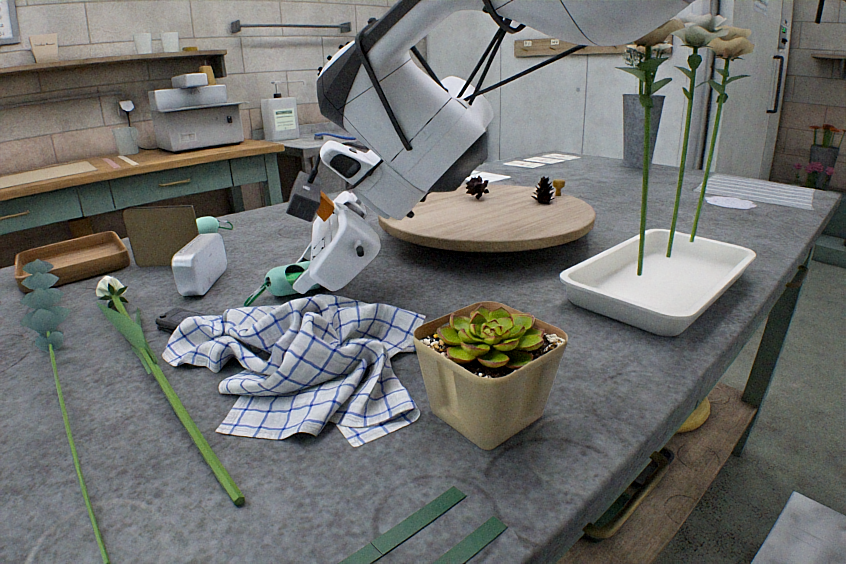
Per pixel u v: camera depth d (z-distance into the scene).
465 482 0.309
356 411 0.370
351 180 0.532
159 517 0.277
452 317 0.357
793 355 1.847
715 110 2.099
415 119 0.427
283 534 0.270
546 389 0.349
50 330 0.460
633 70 0.426
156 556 0.249
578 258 0.686
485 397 0.307
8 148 1.879
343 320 0.464
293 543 0.264
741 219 0.849
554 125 2.696
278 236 0.828
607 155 2.503
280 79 2.665
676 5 0.271
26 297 0.512
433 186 0.462
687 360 0.429
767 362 1.221
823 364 1.762
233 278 0.655
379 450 0.340
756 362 1.246
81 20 1.921
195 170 1.925
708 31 0.434
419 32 0.370
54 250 0.747
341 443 0.348
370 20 0.407
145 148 2.298
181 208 0.673
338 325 0.464
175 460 0.328
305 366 0.389
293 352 0.388
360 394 0.385
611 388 0.398
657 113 1.263
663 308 0.525
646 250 0.684
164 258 0.702
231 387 0.396
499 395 0.306
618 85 2.334
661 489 1.030
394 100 0.422
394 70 0.420
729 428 1.200
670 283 0.587
